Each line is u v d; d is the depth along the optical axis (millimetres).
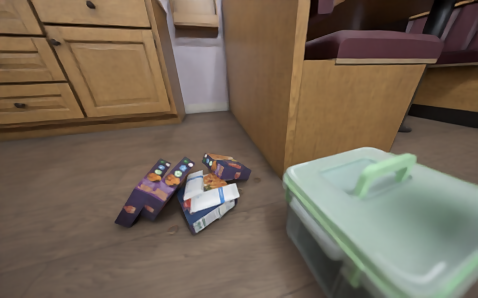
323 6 324
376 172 207
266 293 246
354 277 153
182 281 263
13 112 814
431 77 1057
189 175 462
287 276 266
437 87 1036
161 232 348
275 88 458
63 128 975
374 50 401
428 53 459
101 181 528
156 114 1029
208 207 349
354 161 315
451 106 987
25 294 253
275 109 477
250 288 252
